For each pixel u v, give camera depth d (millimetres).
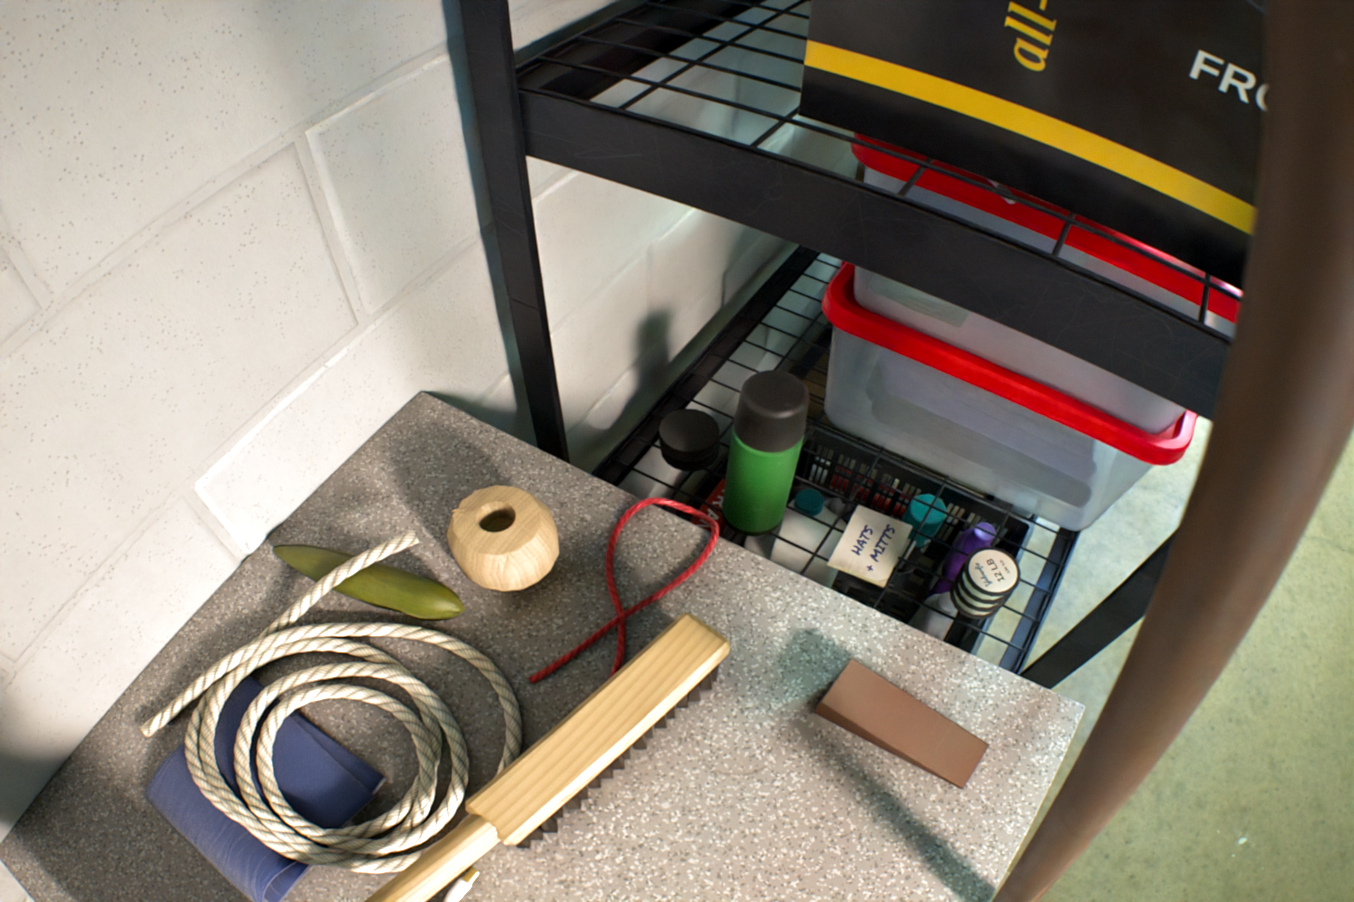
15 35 270
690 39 726
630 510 669
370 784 520
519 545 579
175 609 587
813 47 469
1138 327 426
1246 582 124
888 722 545
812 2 442
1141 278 680
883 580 998
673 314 1189
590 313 972
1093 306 435
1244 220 389
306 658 590
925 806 523
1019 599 1585
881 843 507
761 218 526
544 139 570
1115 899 1177
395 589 588
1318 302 81
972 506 1379
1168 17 327
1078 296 436
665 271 1092
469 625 612
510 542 579
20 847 459
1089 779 216
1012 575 923
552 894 486
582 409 1086
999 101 431
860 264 512
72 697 508
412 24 508
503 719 566
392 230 615
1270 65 70
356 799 509
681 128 507
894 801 526
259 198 484
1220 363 407
